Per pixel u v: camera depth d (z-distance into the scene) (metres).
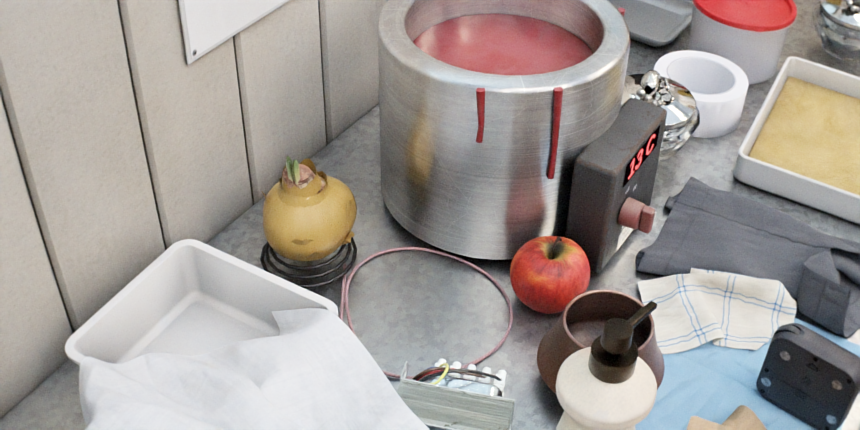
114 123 0.775
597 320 0.841
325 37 0.990
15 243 0.724
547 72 0.893
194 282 0.870
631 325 0.627
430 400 0.711
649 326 0.787
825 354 0.738
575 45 0.928
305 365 0.747
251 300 0.843
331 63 1.015
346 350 0.760
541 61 0.908
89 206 0.784
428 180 0.879
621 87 0.871
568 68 0.820
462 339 0.852
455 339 0.851
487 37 0.937
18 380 0.777
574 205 0.872
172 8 0.783
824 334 0.860
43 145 0.715
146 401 0.711
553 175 0.853
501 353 0.840
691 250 0.925
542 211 0.882
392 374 0.814
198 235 0.928
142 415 0.637
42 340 0.787
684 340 0.847
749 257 0.919
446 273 0.913
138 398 0.712
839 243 0.922
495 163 0.841
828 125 1.095
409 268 0.917
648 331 0.798
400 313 0.873
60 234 0.765
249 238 0.943
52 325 0.792
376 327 0.860
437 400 0.711
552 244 0.860
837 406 0.748
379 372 0.741
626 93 1.019
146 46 0.774
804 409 0.774
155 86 0.801
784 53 1.236
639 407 0.640
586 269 0.853
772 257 0.926
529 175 0.851
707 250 0.923
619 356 0.634
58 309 0.792
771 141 1.067
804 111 1.115
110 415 0.637
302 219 0.850
